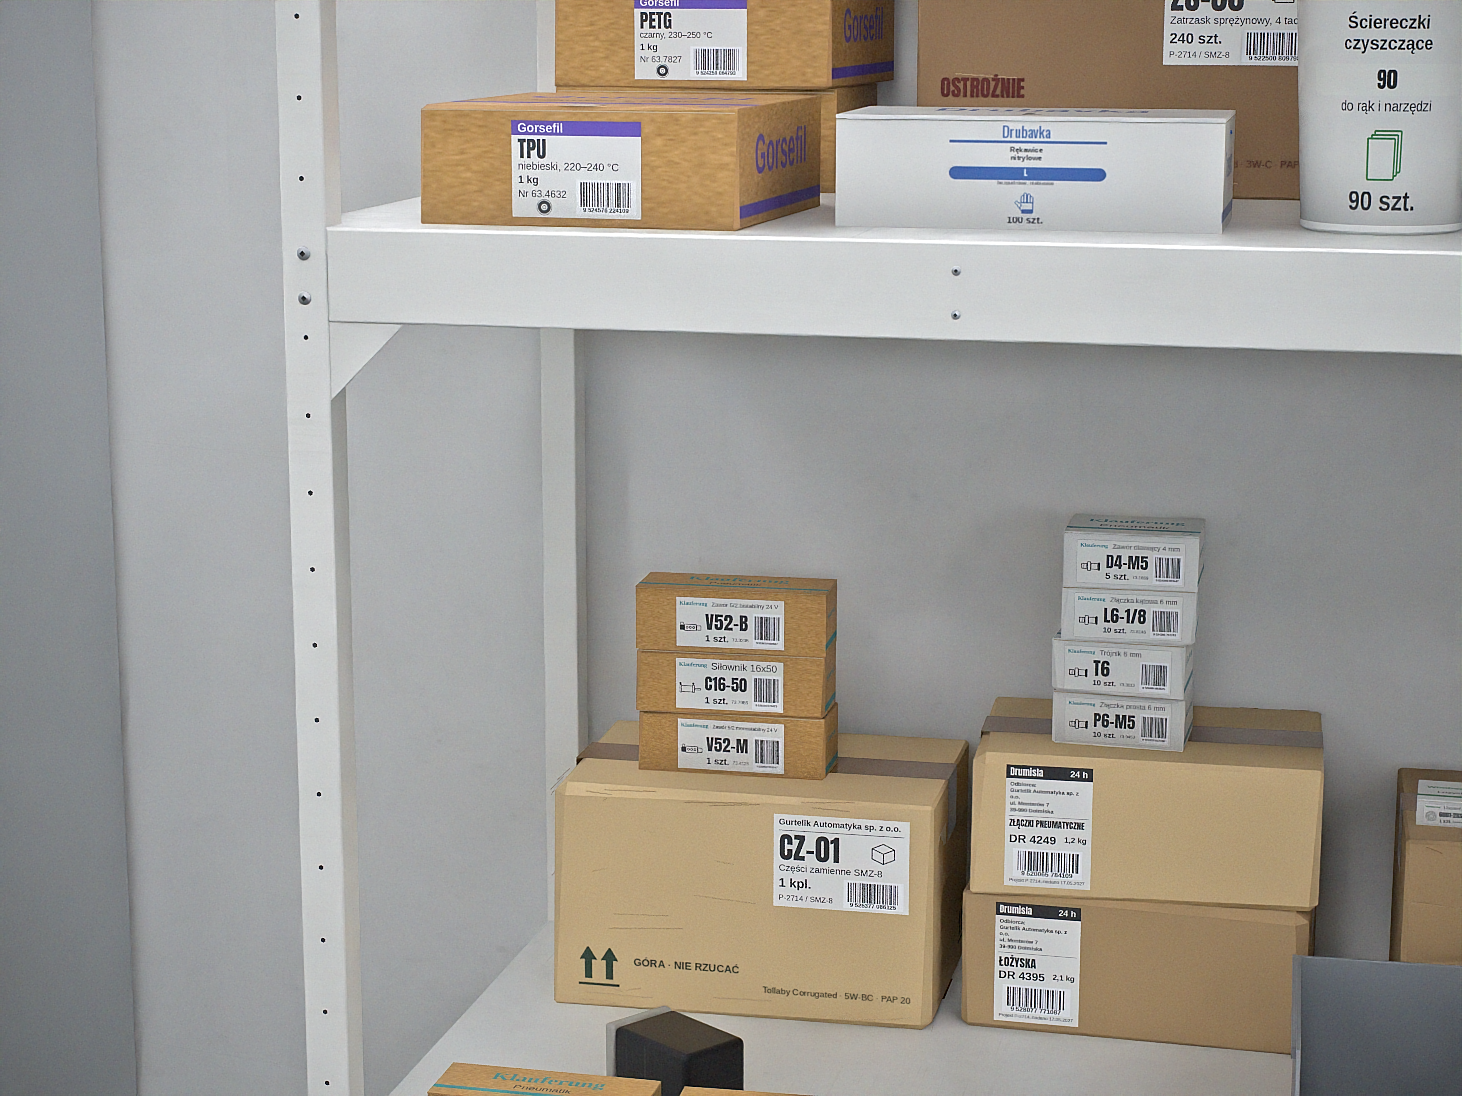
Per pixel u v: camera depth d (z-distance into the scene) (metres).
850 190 1.775
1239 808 2.104
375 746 2.492
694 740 2.222
